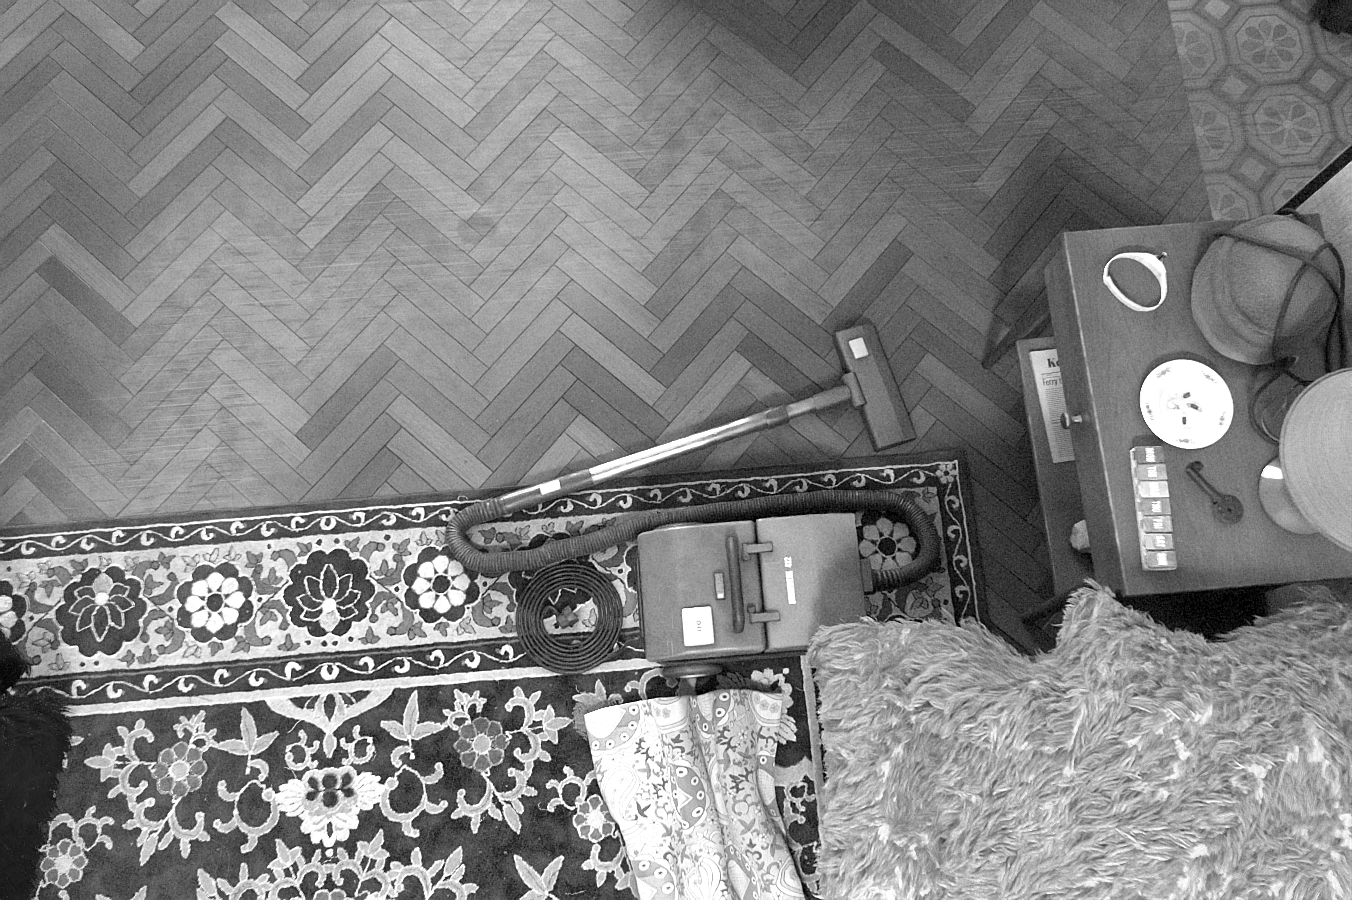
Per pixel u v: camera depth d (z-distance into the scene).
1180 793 1.433
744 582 2.048
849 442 2.351
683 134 2.517
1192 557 1.703
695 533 2.069
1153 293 1.804
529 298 2.422
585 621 2.253
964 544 2.292
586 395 2.371
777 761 2.190
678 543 2.065
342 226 2.461
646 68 2.556
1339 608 1.656
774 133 2.518
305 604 2.259
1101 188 2.489
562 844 2.152
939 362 2.391
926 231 2.463
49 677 2.223
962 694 1.646
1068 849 1.517
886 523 2.302
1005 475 2.333
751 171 2.495
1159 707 1.478
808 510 2.281
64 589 2.264
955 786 1.703
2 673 2.103
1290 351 1.715
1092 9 2.596
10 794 2.039
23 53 2.559
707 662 2.107
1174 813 1.429
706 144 2.511
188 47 2.564
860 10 2.593
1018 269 2.442
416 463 2.335
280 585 2.268
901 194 2.486
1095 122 2.527
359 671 2.228
